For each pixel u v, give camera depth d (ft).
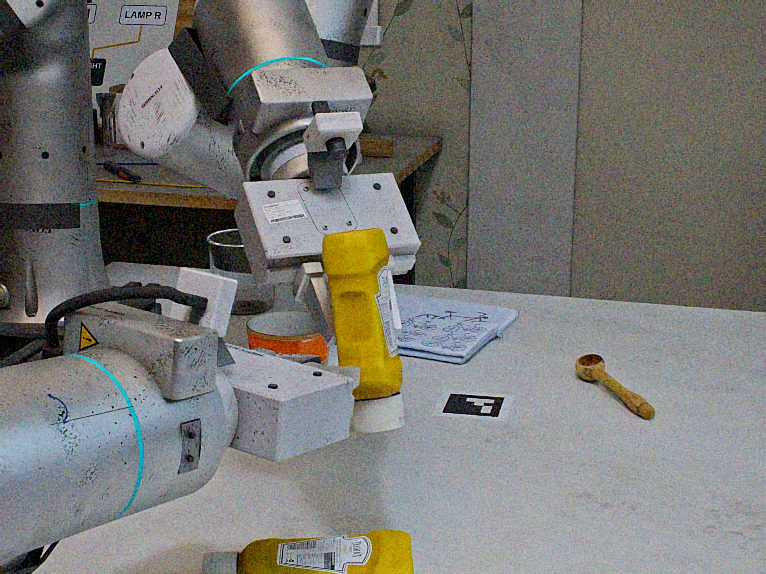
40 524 2.300
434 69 8.399
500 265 8.612
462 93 8.396
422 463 3.987
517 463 3.990
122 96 3.972
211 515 3.651
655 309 5.462
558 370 4.764
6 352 4.925
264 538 3.523
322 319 3.355
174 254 9.174
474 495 3.778
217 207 6.825
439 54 8.366
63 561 3.399
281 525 3.595
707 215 8.228
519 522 3.618
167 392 2.522
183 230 9.110
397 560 3.070
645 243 8.367
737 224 8.198
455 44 8.326
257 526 3.589
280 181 3.510
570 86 8.204
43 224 4.663
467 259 8.655
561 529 3.579
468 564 3.392
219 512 3.669
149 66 3.924
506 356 4.904
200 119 3.813
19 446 2.246
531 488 3.824
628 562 3.405
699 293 8.367
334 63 4.160
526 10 8.148
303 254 3.392
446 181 8.571
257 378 2.819
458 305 5.380
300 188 3.514
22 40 4.599
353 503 3.726
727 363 4.841
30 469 2.252
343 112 3.410
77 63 4.648
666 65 8.052
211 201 6.824
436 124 8.489
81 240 4.773
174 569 3.361
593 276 8.503
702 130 8.101
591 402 4.467
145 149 3.854
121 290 2.603
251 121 3.533
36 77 4.546
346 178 3.578
